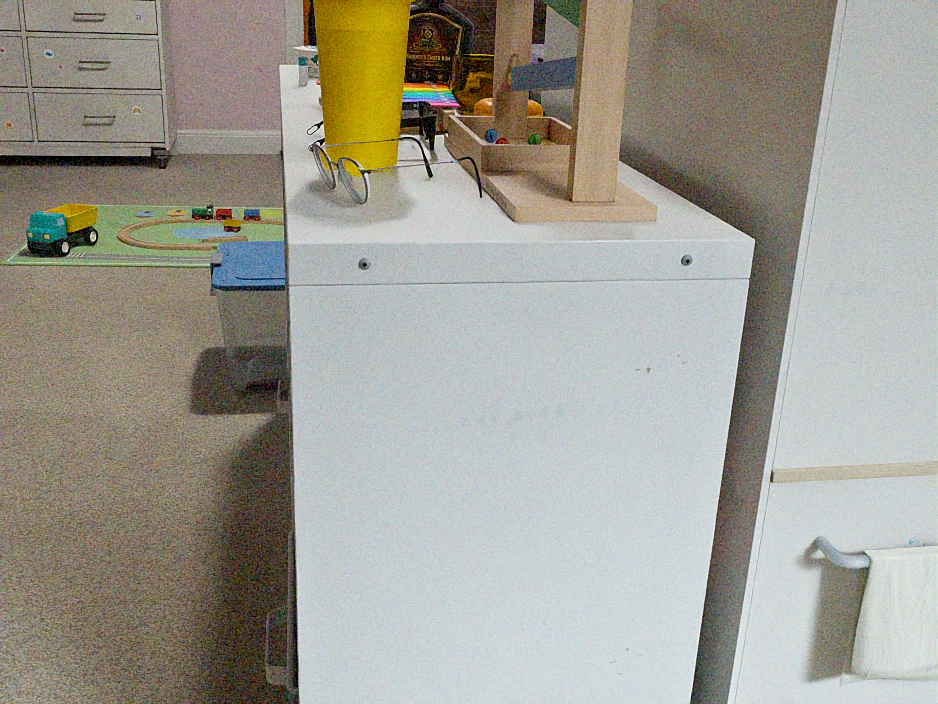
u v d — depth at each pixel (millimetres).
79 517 1880
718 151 1025
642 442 912
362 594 917
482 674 972
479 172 1034
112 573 1715
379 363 841
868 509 983
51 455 2107
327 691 947
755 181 946
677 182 1133
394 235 826
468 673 968
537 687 989
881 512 987
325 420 850
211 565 1749
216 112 5358
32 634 1554
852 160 851
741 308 882
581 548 941
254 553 1789
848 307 900
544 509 919
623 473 920
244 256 2524
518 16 1180
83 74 4765
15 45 4671
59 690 1438
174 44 5204
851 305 900
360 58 1021
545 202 900
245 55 5283
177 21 5169
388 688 958
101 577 1702
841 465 959
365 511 887
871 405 941
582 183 900
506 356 858
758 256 945
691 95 1088
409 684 961
